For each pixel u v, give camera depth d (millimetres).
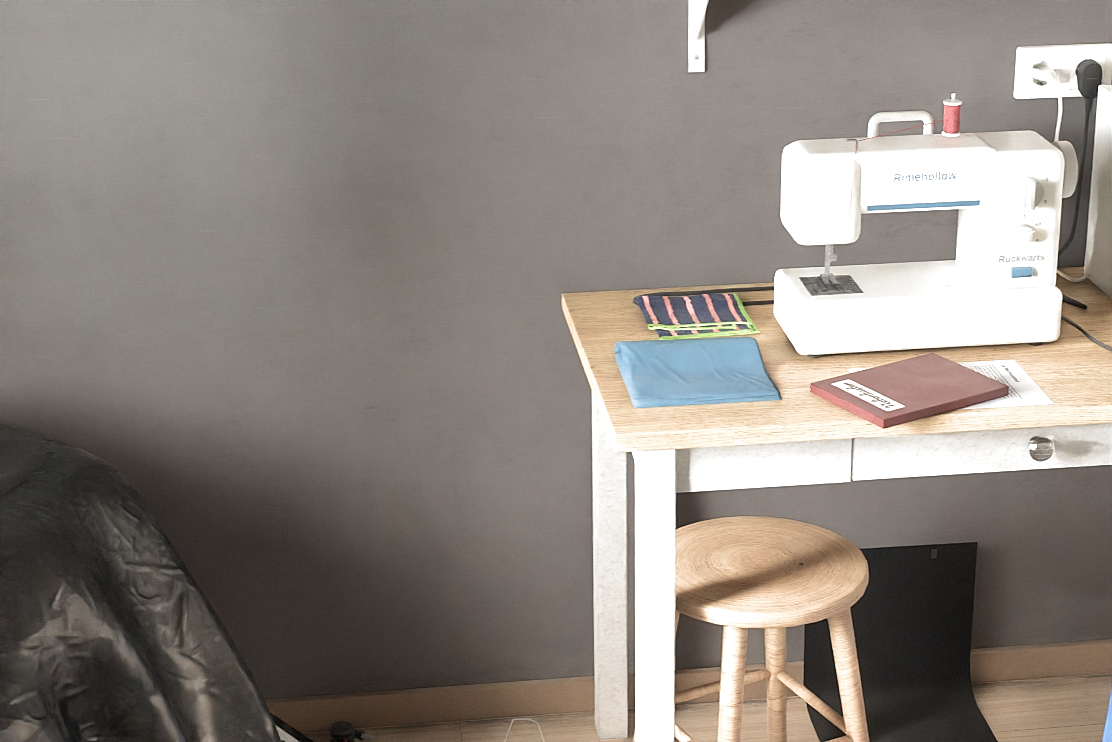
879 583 3459
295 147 3116
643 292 3223
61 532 2841
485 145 3150
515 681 3478
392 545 3364
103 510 2944
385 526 3351
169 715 2851
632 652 3486
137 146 3087
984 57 3195
